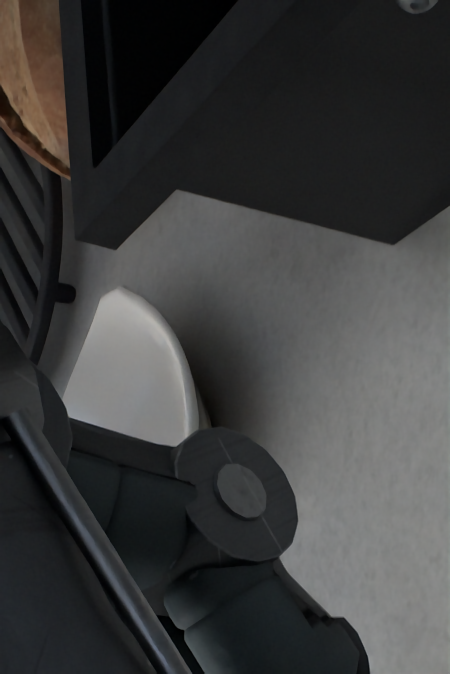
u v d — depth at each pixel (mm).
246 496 126
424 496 373
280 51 261
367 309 402
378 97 307
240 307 473
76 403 544
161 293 531
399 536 382
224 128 288
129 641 84
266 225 459
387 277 394
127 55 344
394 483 386
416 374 379
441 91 307
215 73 272
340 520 410
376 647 390
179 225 520
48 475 80
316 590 420
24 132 520
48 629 78
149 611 83
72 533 81
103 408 540
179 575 125
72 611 79
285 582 128
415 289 381
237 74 267
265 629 123
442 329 369
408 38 284
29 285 623
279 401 446
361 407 402
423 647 370
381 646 387
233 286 478
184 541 121
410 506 378
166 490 118
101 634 81
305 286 434
